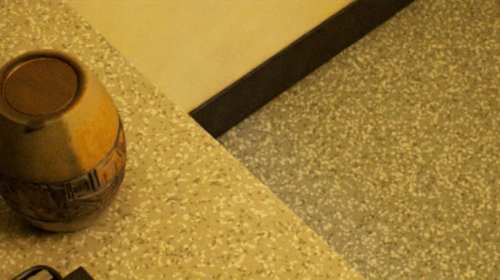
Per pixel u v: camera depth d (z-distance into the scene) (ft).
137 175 2.788
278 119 6.676
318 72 6.864
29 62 2.520
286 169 6.478
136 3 5.488
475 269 6.088
